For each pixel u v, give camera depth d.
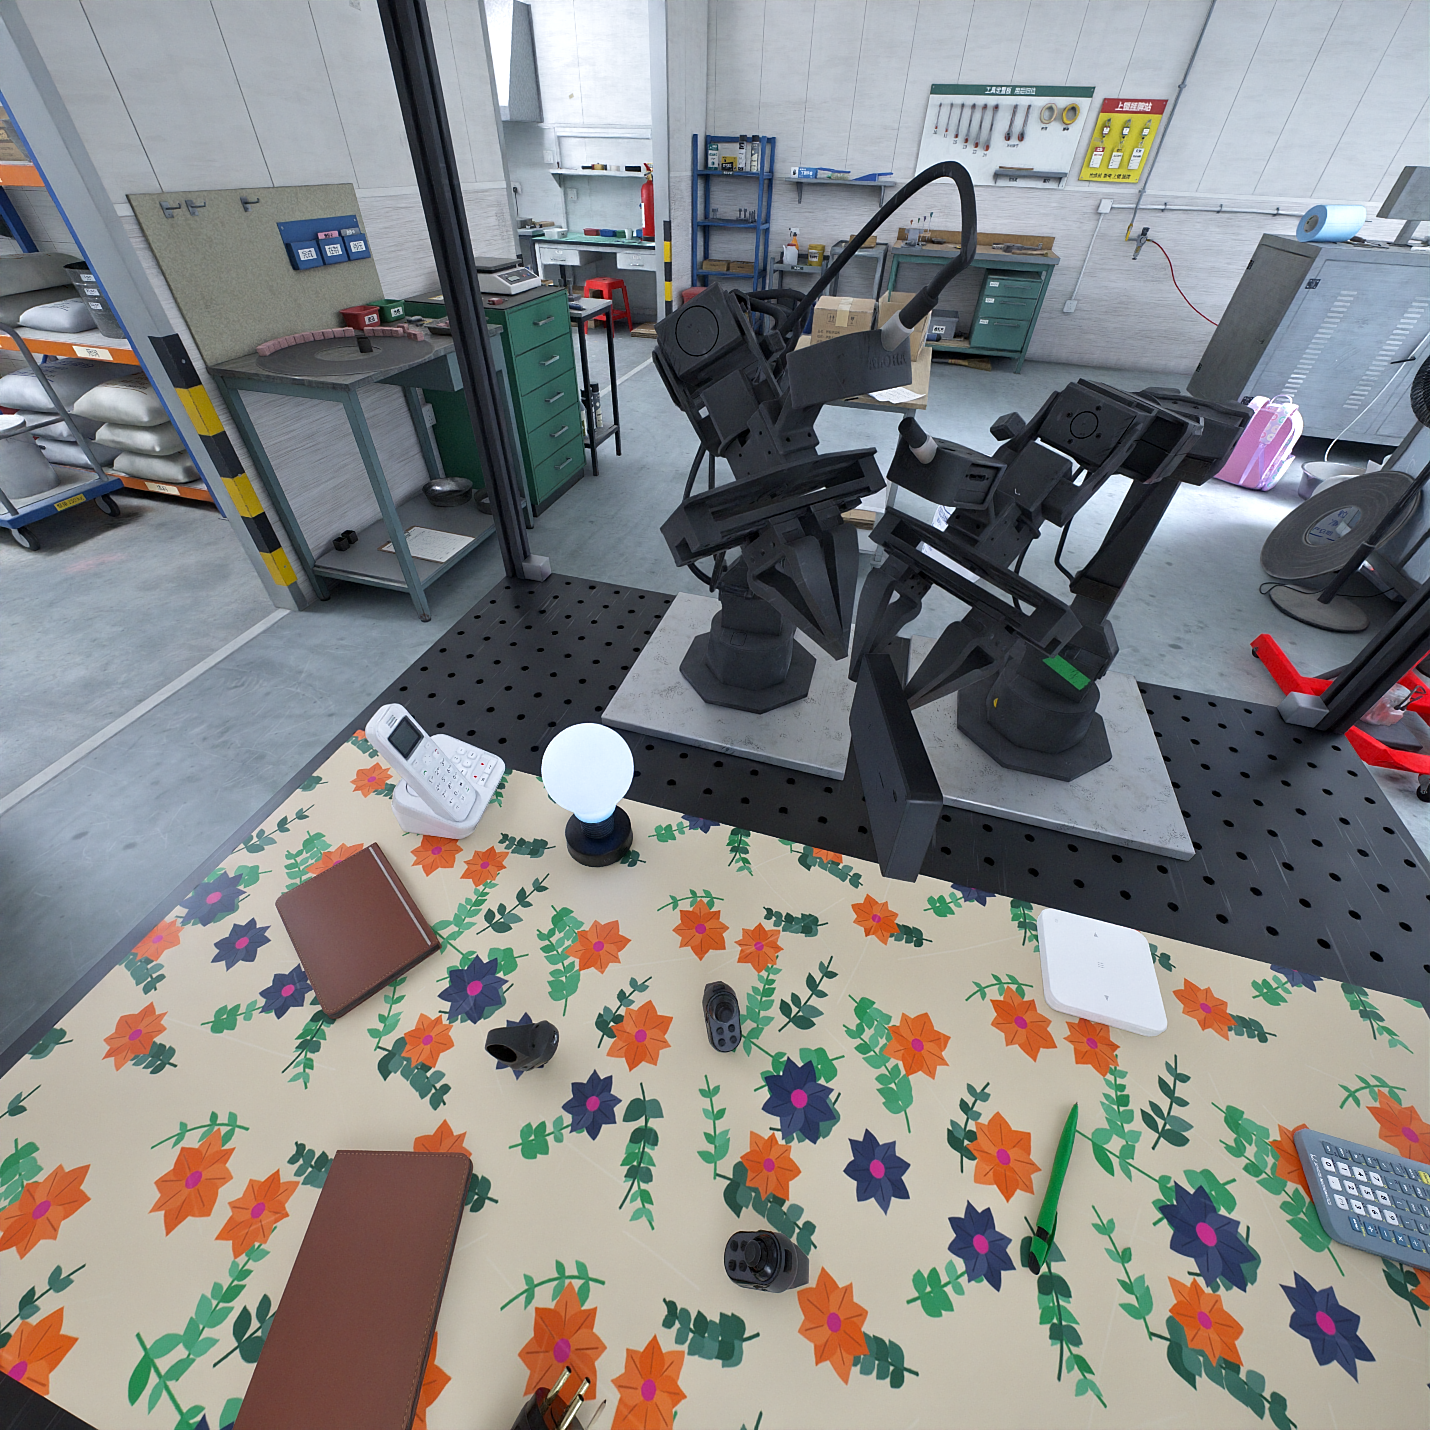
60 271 2.810
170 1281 0.448
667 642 1.018
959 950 0.653
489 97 2.795
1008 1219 0.487
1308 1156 0.511
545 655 1.014
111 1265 0.453
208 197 1.789
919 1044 0.583
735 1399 0.413
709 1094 0.548
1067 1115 0.542
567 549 2.823
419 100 0.739
